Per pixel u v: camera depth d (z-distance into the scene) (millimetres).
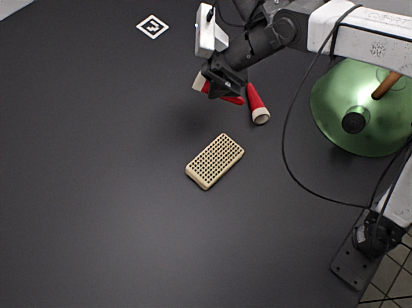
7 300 593
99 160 724
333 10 458
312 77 892
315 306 649
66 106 769
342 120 704
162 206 697
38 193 678
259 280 657
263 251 682
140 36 882
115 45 860
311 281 668
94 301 608
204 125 791
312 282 668
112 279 627
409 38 369
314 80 889
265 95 849
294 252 689
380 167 799
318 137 815
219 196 721
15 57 809
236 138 787
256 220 708
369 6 905
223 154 738
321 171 776
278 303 644
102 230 662
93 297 611
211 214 702
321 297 658
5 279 606
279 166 769
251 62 603
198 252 666
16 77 786
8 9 850
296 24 486
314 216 727
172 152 752
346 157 800
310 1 488
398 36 376
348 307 656
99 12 901
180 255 660
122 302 613
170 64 855
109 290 619
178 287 635
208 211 704
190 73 851
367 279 683
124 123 769
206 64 601
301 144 800
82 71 815
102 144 740
